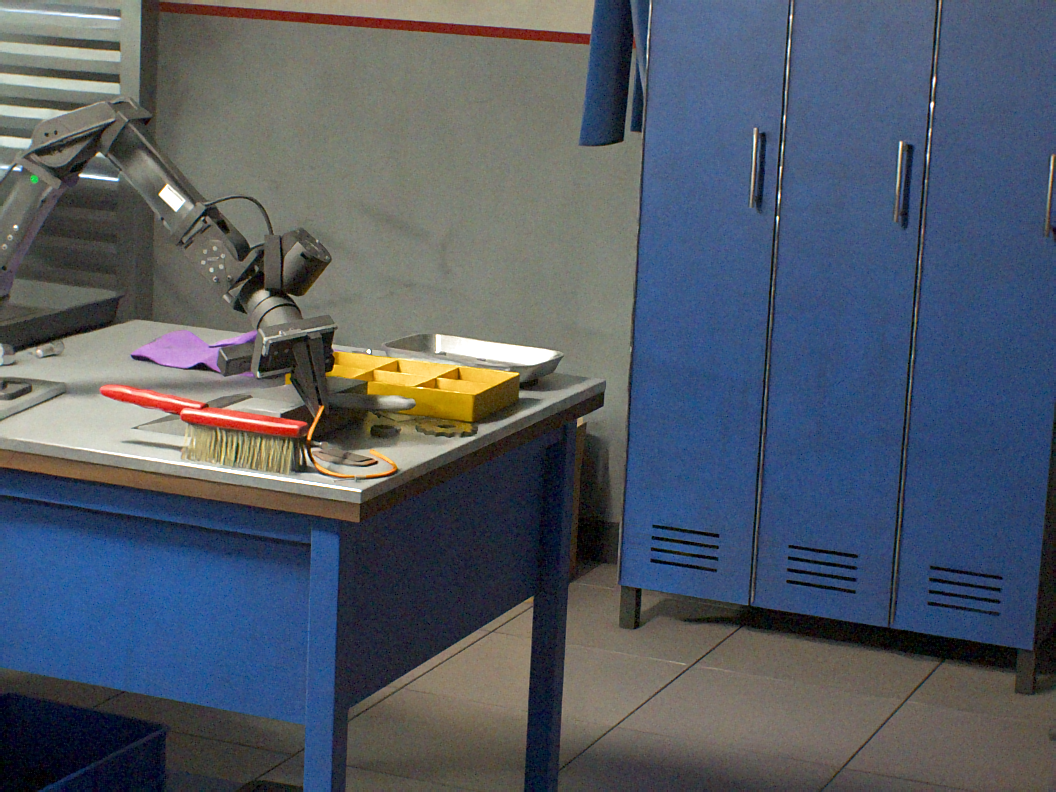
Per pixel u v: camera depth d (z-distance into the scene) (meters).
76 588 3.311
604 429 6.127
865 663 5.497
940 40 5.158
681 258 5.444
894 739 5.026
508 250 6.146
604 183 6.025
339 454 3.245
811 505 5.423
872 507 5.372
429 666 5.336
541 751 3.883
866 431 5.350
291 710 3.218
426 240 6.224
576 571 6.095
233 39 6.335
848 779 4.793
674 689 5.264
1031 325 5.182
